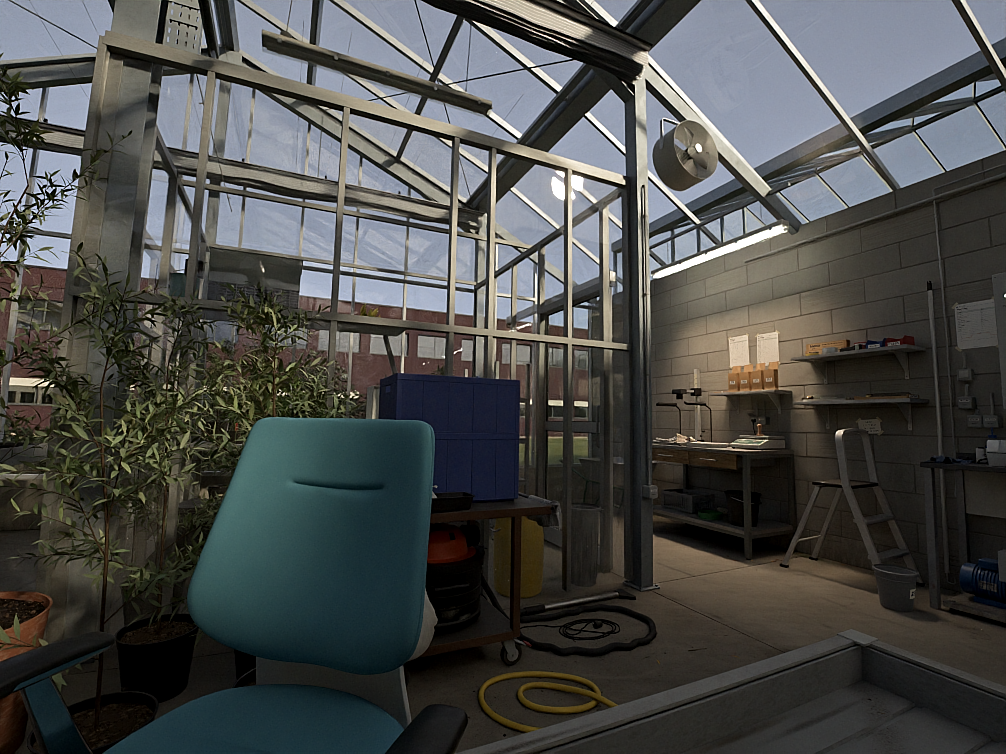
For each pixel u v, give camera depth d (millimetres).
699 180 3417
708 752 419
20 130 1457
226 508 854
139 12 2141
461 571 1959
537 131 4480
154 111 2283
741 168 3715
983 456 2613
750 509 3626
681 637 2270
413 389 2034
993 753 408
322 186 4950
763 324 4251
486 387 2182
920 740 430
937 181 3093
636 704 421
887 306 3342
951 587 2905
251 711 764
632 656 2079
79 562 1898
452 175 2710
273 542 855
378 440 888
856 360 3516
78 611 1882
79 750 678
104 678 1780
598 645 2182
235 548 834
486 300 2753
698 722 429
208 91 2186
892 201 3340
